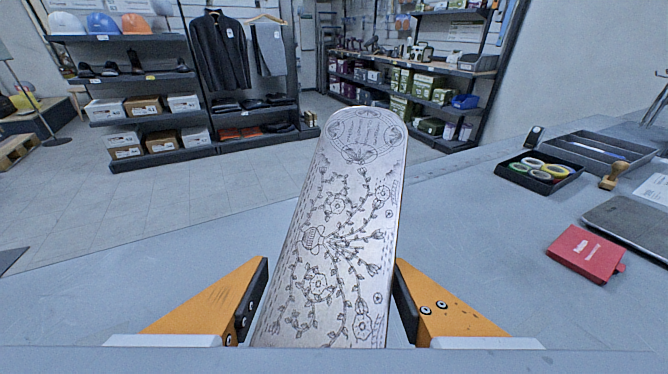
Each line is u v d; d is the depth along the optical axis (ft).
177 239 1.521
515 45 7.673
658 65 5.377
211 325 0.219
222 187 7.410
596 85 6.299
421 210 1.778
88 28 6.575
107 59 7.558
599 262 1.333
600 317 1.126
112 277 1.288
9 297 1.190
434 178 2.158
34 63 11.809
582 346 1.023
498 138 8.819
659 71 5.384
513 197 1.923
